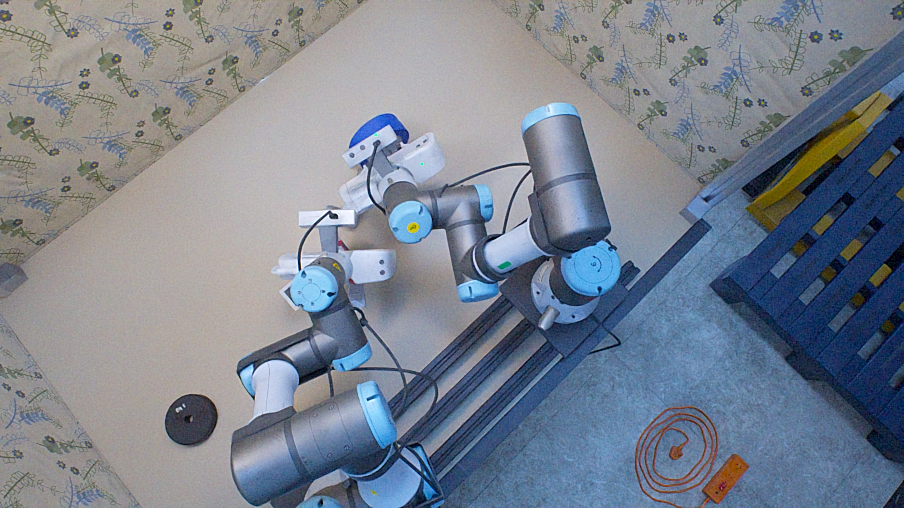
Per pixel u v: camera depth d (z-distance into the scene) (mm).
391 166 882
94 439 981
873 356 1686
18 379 935
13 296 1048
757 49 798
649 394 1808
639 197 1115
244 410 997
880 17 641
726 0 781
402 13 1226
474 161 1132
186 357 1021
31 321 1036
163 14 884
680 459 1755
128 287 1055
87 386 1006
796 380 1824
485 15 1226
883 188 1831
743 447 1767
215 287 1057
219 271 1065
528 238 683
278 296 1054
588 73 1148
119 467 969
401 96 1170
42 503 768
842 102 710
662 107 1045
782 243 1778
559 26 1114
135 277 1061
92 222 1089
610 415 1789
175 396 1003
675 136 1074
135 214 1094
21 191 939
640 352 1844
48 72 816
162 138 1091
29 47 768
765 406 1801
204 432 966
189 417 989
